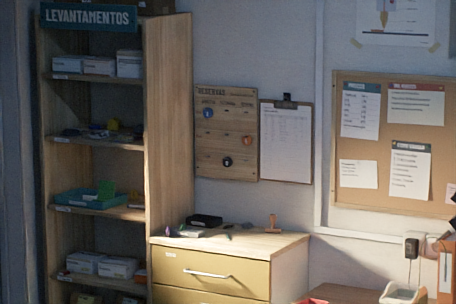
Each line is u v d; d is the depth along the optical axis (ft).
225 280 15.165
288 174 15.670
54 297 16.668
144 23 15.025
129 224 17.025
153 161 15.475
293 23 15.300
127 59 15.435
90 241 17.275
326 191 15.515
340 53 15.072
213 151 16.110
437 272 14.997
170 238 15.504
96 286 17.503
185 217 16.297
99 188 16.338
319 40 15.116
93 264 16.499
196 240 15.404
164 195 15.783
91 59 15.714
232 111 15.861
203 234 15.616
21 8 15.849
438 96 14.522
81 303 16.751
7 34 15.899
